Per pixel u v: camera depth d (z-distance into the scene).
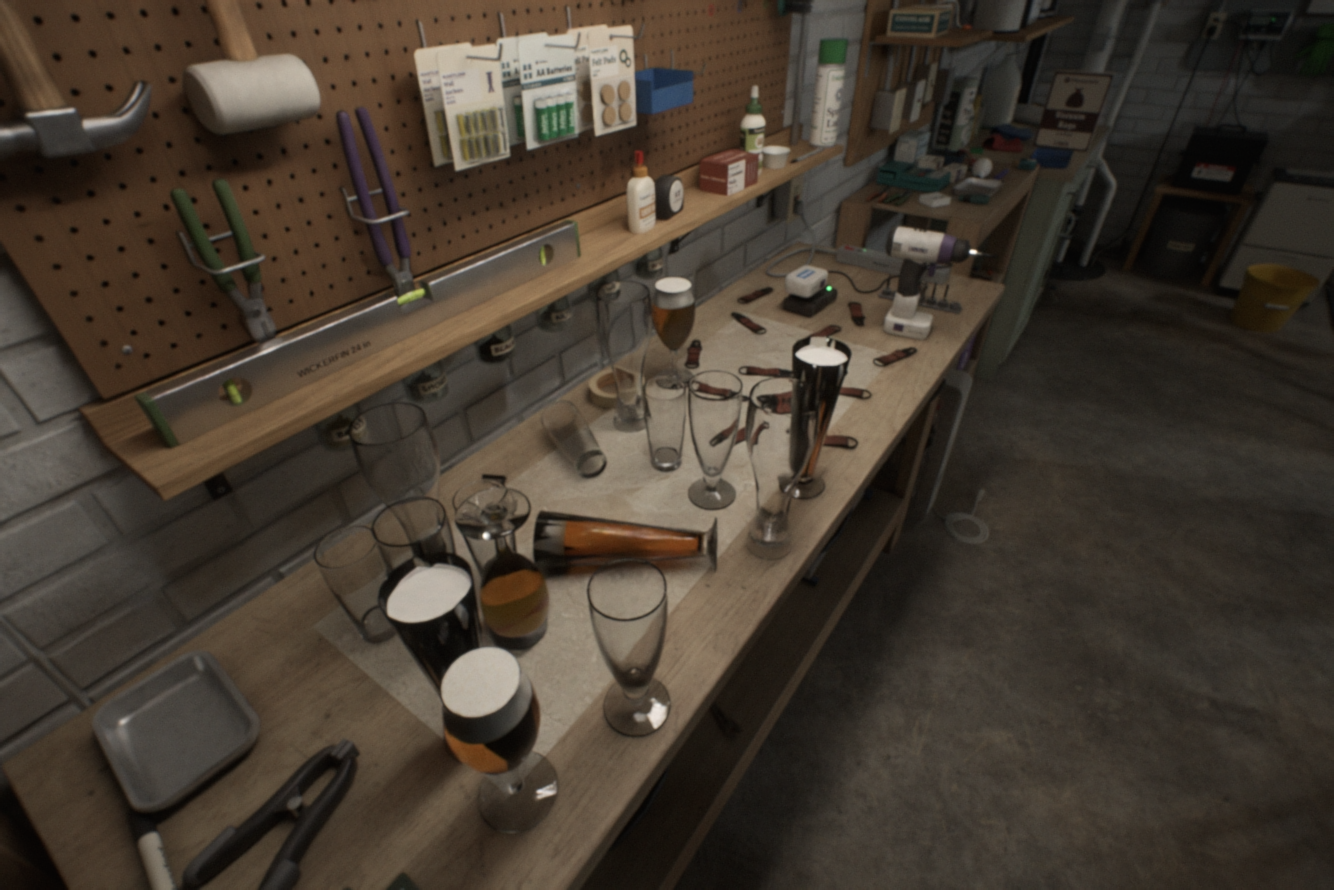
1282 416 2.632
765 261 1.767
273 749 0.678
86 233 0.580
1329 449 2.457
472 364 1.036
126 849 0.604
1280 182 3.147
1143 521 2.169
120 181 0.586
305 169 0.710
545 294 0.924
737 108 1.354
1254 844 1.389
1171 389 2.805
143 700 0.714
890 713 1.641
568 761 0.663
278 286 0.729
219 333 0.696
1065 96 2.509
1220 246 3.513
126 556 0.721
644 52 1.074
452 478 1.026
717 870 1.368
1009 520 2.184
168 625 0.785
